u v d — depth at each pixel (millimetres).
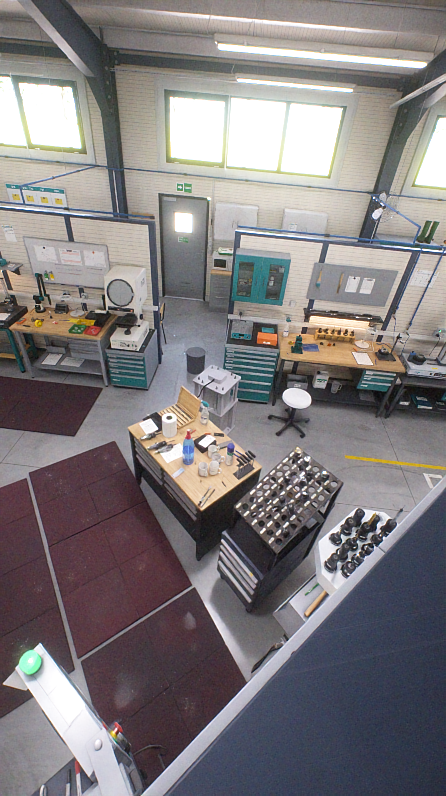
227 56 5135
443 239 6580
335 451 4465
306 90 5400
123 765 1017
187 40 5117
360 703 491
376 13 3996
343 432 4756
